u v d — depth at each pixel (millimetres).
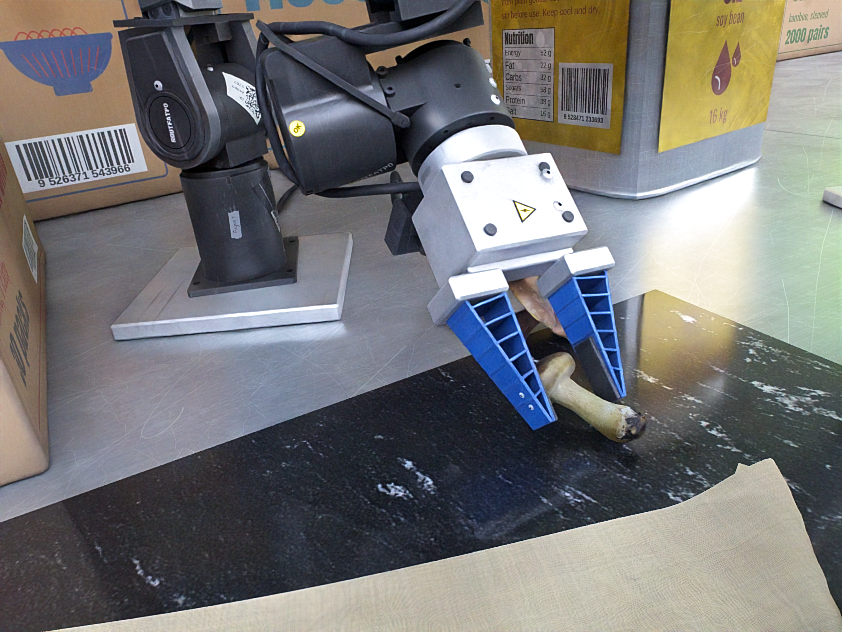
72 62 701
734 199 593
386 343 394
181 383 371
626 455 277
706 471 264
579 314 303
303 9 823
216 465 296
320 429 314
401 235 381
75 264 586
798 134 810
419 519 253
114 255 601
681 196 616
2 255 370
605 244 516
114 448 318
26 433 292
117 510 273
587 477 267
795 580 202
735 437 282
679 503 246
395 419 317
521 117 699
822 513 238
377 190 340
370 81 303
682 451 276
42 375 374
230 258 455
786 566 208
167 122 405
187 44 386
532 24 643
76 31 693
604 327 308
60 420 346
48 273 570
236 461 297
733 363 336
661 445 281
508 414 312
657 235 525
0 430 286
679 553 225
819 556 221
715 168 661
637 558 225
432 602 216
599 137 618
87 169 747
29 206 728
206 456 302
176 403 352
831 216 530
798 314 383
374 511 259
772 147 760
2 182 474
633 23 553
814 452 269
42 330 432
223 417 335
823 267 440
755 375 324
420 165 328
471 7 302
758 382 319
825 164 674
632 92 577
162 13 395
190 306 442
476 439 296
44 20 675
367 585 225
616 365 297
